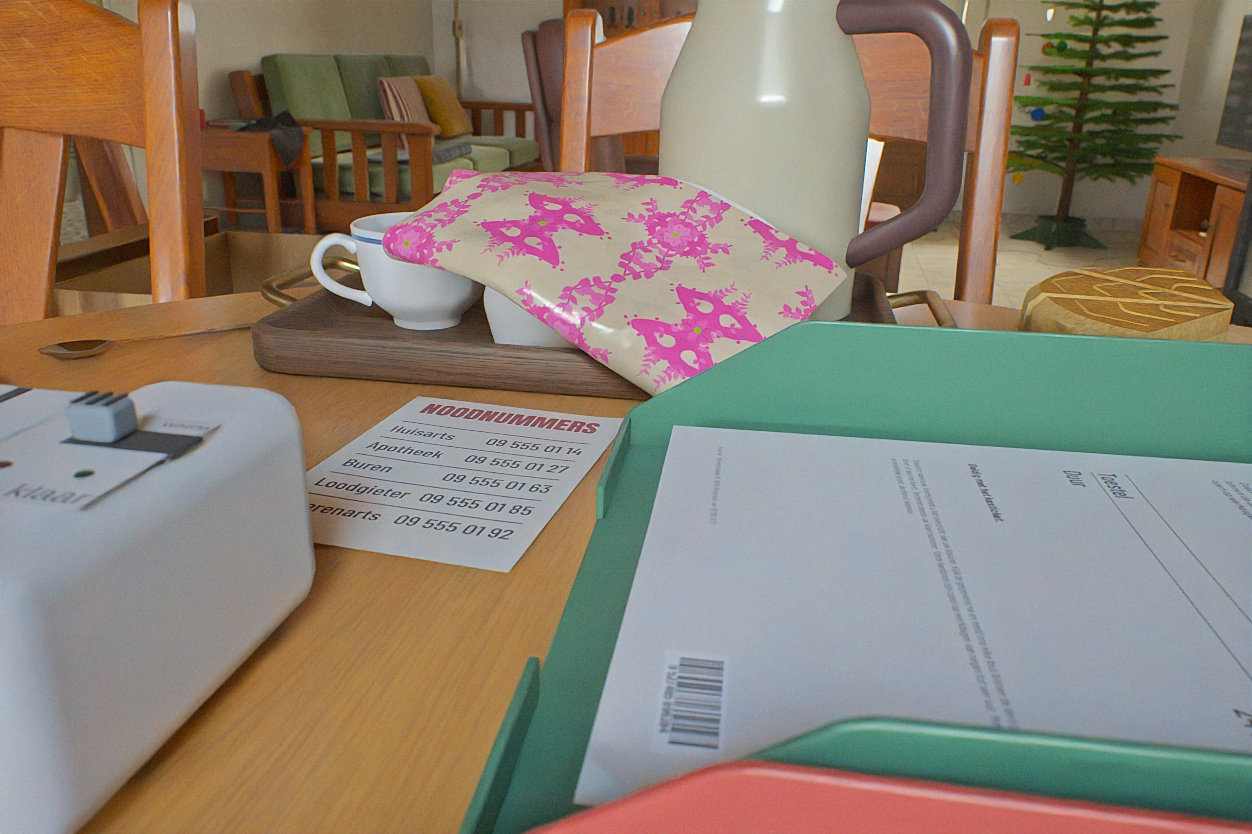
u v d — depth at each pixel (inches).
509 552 13.05
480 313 24.03
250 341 22.14
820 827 5.73
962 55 19.12
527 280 18.04
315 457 16.02
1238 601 10.70
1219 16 199.01
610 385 18.79
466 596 12.07
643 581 10.74
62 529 7.58
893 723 6.10
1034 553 11.63
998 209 38.18
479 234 18.79
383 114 196.34
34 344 21.52
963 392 15.41
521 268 18.13
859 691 9.00
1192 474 13.94
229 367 20.33
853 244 21.28
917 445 14.74
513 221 19.09
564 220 19.20
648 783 7.72
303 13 184.82
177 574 8.70
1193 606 10.58
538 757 9.12
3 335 22.11
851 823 5.68
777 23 19.56
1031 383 15.22
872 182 40.19
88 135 32.70
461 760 9.29
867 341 15.33
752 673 9.22
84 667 7.64
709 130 20.09
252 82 161.75
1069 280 21.00
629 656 9.40
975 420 15.53
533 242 18.57
